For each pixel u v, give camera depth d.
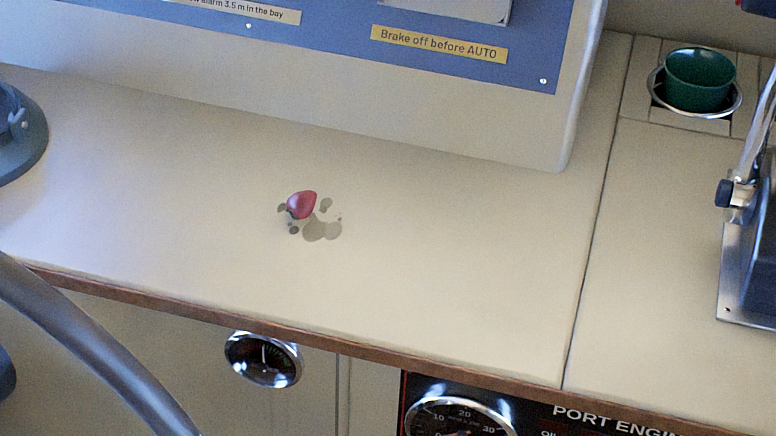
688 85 1.118
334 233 0.983
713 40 1.226
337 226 0.990
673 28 1.230
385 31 1.057
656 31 1.238
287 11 1.073
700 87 1.114
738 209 0.939
